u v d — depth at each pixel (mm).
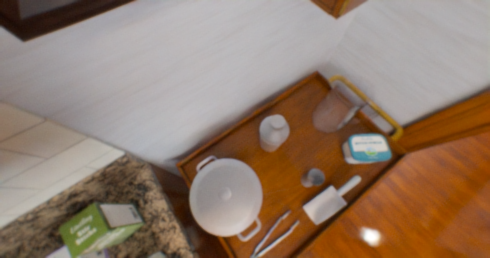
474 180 1404
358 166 657
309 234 577
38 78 241
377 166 657
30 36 175
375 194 1363
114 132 391
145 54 300
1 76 221
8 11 162
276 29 458
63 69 249
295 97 766
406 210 1324
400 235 1266
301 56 666
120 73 299
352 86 754
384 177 614
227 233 429
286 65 648
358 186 631
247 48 447
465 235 1271
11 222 399
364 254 1224
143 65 313
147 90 359
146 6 249
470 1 457
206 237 641
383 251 1231
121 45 268
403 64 633
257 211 447
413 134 723
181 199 649
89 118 329
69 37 227
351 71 811
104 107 330
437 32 527
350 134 704
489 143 1512
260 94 704
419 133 703
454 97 576
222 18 337
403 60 626
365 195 592
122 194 511
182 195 692
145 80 339
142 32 271
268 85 685
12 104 245
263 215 598
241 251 561
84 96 293
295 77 790
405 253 1228
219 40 374
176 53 335
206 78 440
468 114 560
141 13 252
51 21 177
